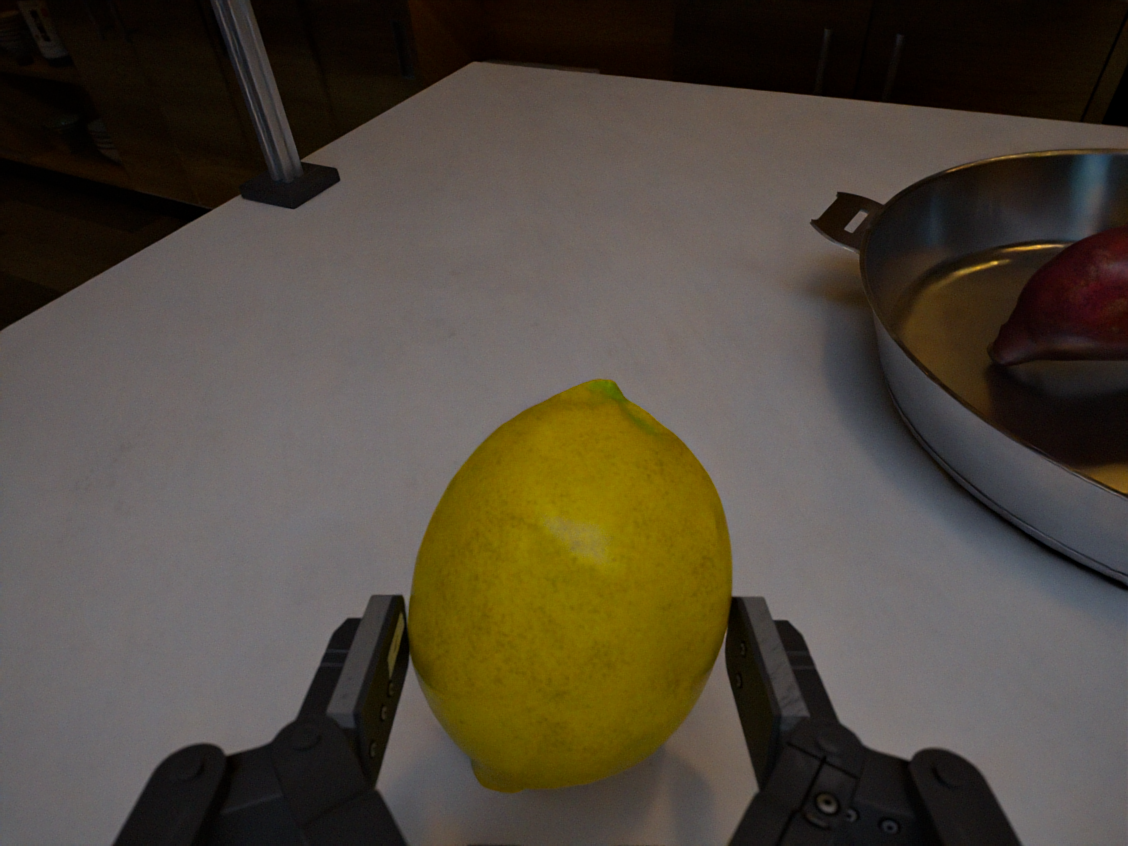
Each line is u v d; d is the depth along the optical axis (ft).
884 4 3.150
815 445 1.173
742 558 1.019
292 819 0.386
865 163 1.936
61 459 1.256
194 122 5.901
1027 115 3.153
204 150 6.067
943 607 0.943
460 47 4.795
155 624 0.996
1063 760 0.796
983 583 0.966
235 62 1.779
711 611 0.500
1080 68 2.966
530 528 0.472
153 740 0.874
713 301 1.496
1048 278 1.104
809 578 0.988
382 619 0.516
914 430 1.131
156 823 0.370
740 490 1.112
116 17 5.360
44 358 1.487
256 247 1.789
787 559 1.013
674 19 3.609
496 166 2.064
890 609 0.946
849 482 1.111
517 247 1.711
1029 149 1.940
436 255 1.706
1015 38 3.006
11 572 1.078
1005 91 3.137
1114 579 0.959
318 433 1.266
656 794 0.795
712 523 0.515
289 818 0.411
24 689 0.934
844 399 1.251
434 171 2.064
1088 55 2.928
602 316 1.480
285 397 1.346
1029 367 1.249
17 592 1.050
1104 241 1.062
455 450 1.214
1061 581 0.961
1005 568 0.981
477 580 0.478
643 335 1.423
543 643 0.462
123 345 1.505
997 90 3.149
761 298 1.494
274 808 0.405
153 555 1.086
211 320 1.556
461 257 1.692
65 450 1.273
